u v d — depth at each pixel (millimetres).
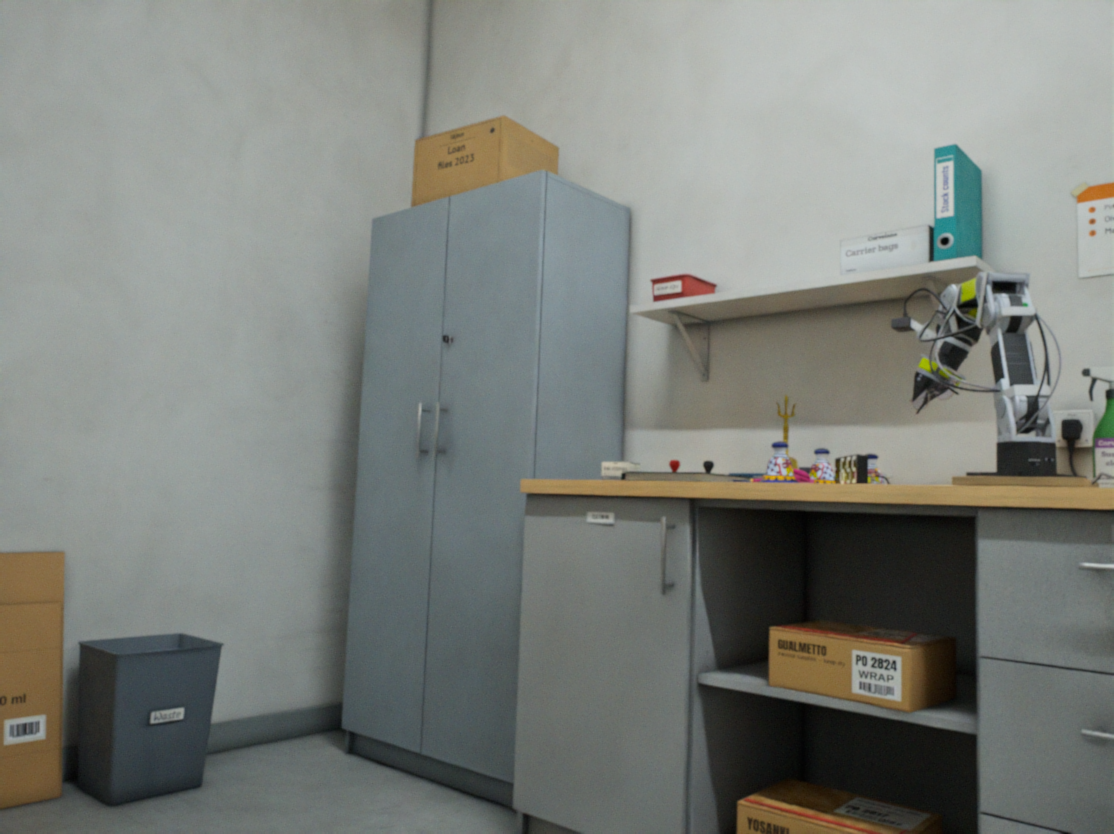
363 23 3491
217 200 3011
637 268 2899
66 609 2614
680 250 2795
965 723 1613
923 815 1845
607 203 2835
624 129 2993
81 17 2706
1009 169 2180
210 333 2976
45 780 2429
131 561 2757
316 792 2571
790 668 1849
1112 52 2058
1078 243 2063
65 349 2638
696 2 2850
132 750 2430
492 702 2532
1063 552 1510
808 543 2395
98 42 2740
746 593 2153
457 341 2780
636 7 3012
